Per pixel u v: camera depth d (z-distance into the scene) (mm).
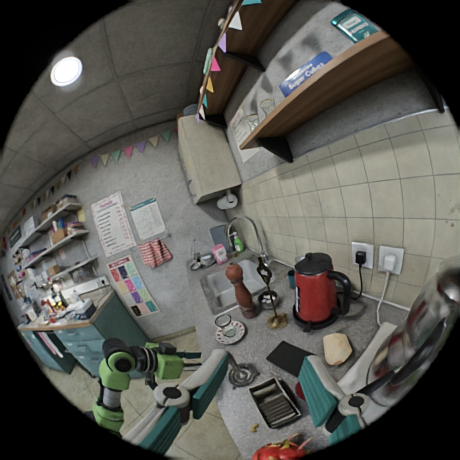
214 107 754
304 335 337
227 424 105
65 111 345
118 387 90
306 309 358
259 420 108
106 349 130
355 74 115
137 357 164
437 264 92
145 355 180
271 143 479
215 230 1412
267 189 752
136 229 1284
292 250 726
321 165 406
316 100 242
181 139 977
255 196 895
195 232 1497
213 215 1557
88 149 954
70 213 959
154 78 648
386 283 250
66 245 933
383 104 138
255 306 526
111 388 78
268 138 475
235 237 1286
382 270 272
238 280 490
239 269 487
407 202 178
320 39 134
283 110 289
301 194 545
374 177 253
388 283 255
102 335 620
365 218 316
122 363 127
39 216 705
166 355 217
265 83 432
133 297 1250
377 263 296
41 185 675
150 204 1328
